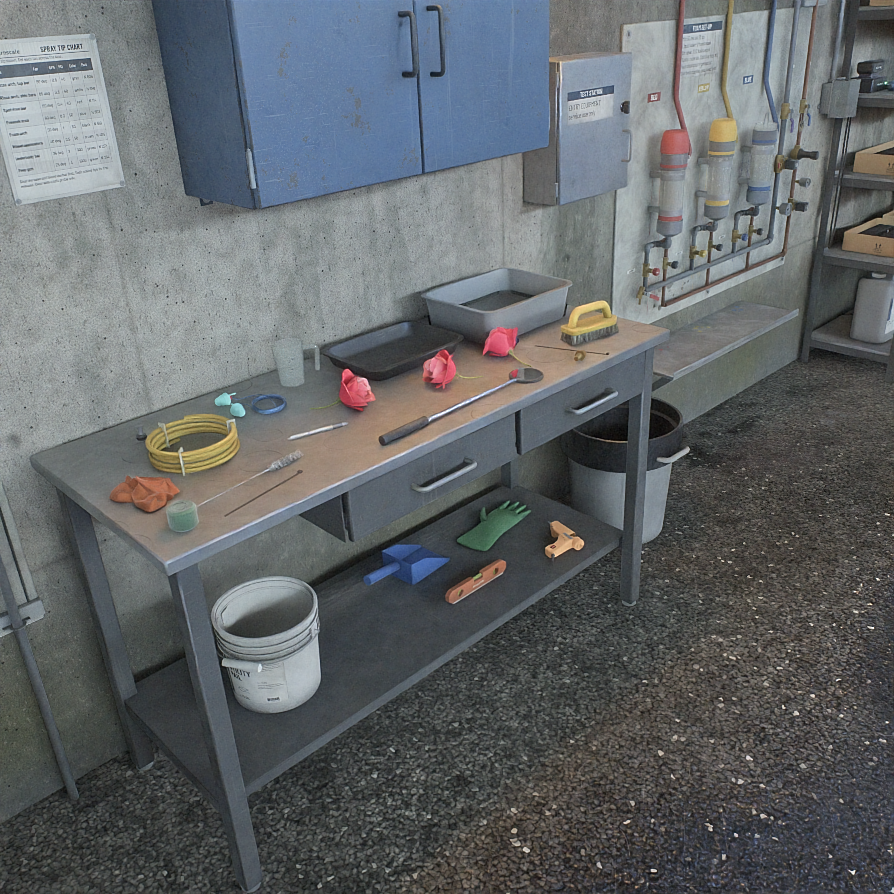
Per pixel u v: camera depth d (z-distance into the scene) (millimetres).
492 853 2016
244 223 2124
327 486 1717
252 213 2131
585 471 2996
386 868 1995
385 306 2509
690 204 3403
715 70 3252
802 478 3451
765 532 3127
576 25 2702
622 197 3096
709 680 2479
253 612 2221
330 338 2408
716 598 2807
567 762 2242
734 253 3663
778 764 2202
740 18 3264
